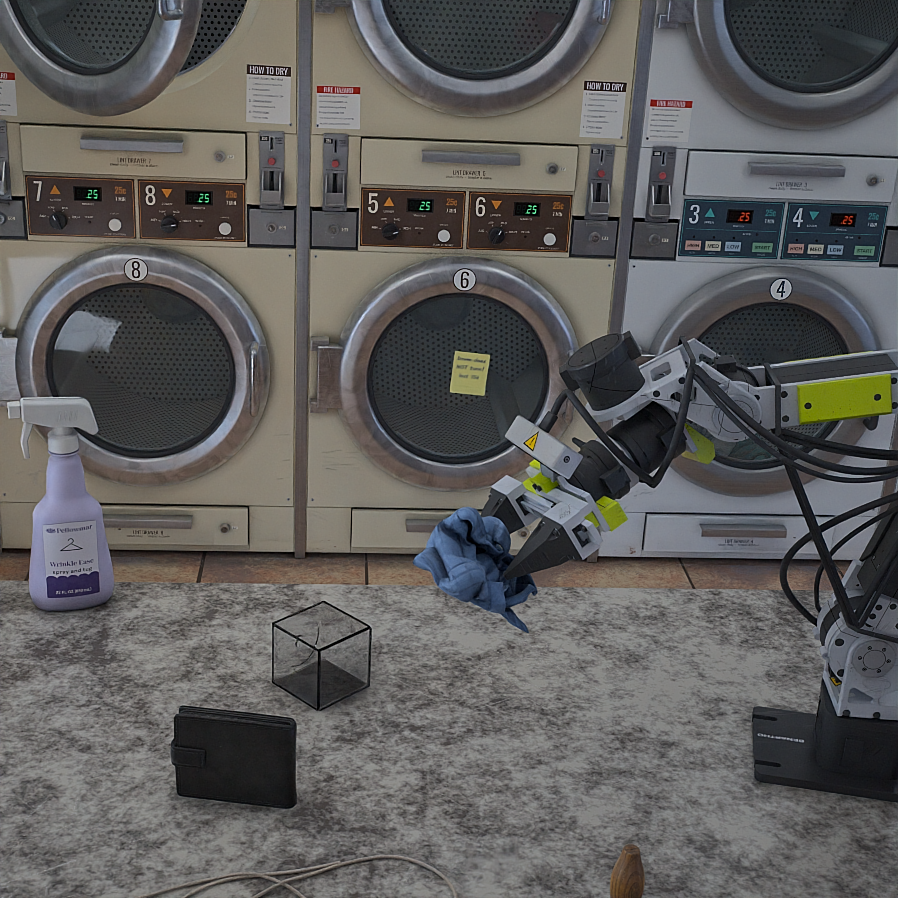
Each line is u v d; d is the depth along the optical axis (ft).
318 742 4.634
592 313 11.630
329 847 4.133
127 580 11.803
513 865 4.099
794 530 12.505
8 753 4.493
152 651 5.123
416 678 5.039
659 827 4.301
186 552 12.345
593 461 4.177
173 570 12.014
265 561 12.259
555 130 11.015
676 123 11.058
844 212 11.429
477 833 4.229
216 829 4.186
